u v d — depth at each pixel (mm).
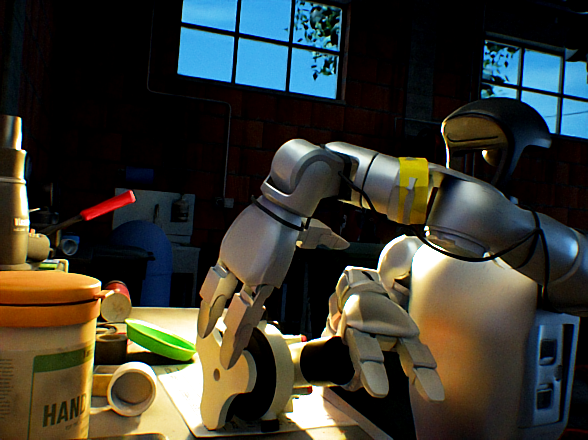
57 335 489
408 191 519
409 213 527
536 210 5903
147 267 3450
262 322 653
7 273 543
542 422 645
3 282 482
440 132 5090
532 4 5738
